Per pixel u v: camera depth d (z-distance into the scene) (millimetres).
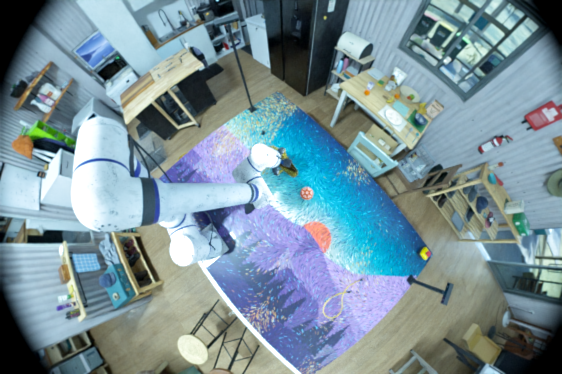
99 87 1501
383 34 1159
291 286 840
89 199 154
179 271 1589
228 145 1101
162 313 1410
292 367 675
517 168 758
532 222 735
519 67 422
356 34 1373
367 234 919
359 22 1225
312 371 661
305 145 1092
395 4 836
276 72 2253
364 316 768
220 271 863
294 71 1920
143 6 1118
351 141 2054
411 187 1404
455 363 1045
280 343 729
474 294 1354
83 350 925
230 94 2338
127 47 1325
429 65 1045
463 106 986
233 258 887
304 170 1040
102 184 176
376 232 920
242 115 1178
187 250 625
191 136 2118
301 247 906
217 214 963
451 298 1388
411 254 867
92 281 902
